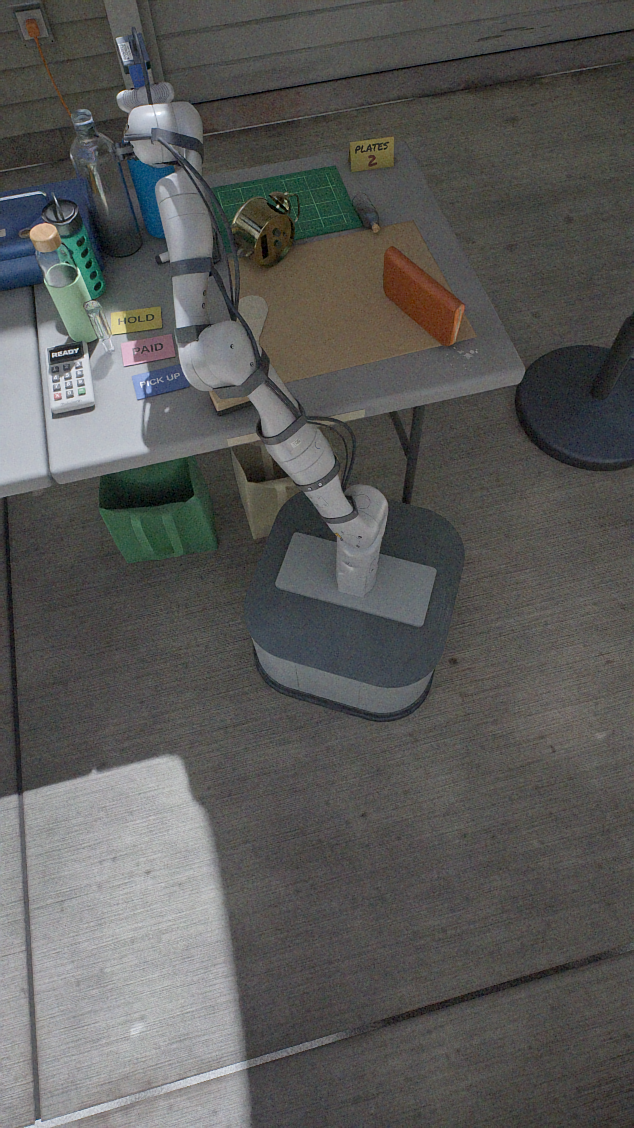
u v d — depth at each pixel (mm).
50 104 2586
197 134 931
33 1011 1440
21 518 1995
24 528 1980
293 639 1487
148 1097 1366
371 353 1276
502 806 1600
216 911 1514
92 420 1219
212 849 1573
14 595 1882
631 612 1815
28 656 1799
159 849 1575
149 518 1773
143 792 1634
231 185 1509
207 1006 1433
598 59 3020
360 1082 1367
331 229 1434
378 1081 1367
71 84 2538
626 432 2009
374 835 1578
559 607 1827
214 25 2682
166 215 950
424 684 1557
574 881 1524
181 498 1953
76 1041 1410
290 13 2711
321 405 1222
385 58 2950
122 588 1884
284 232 1351
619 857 1544
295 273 1379
